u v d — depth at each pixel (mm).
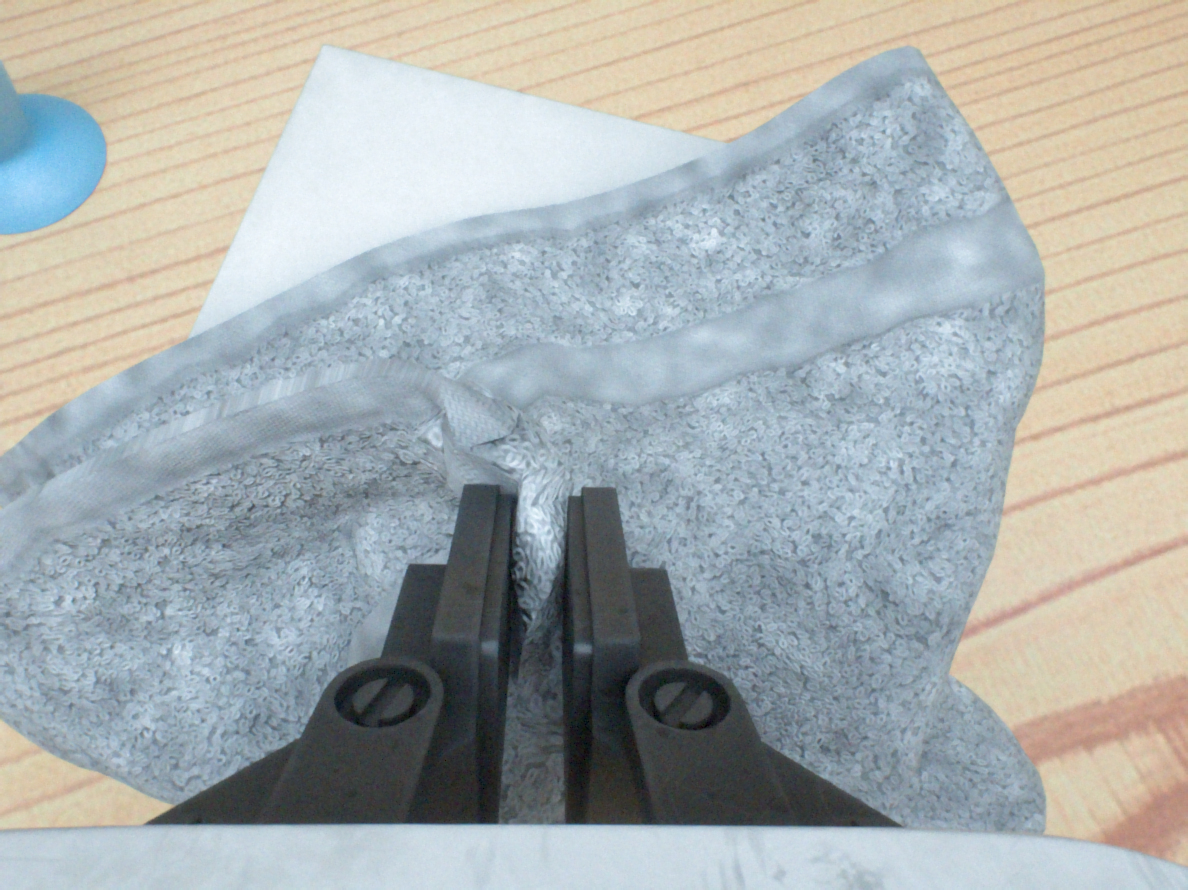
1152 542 241
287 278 206
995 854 51
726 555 165
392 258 204
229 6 287
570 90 283
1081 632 232
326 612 170
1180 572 239
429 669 87
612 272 205
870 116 188
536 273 204
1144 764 222
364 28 287
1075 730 224
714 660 168
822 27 296
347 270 201
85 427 180
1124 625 234
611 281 204
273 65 280
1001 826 194
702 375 190
